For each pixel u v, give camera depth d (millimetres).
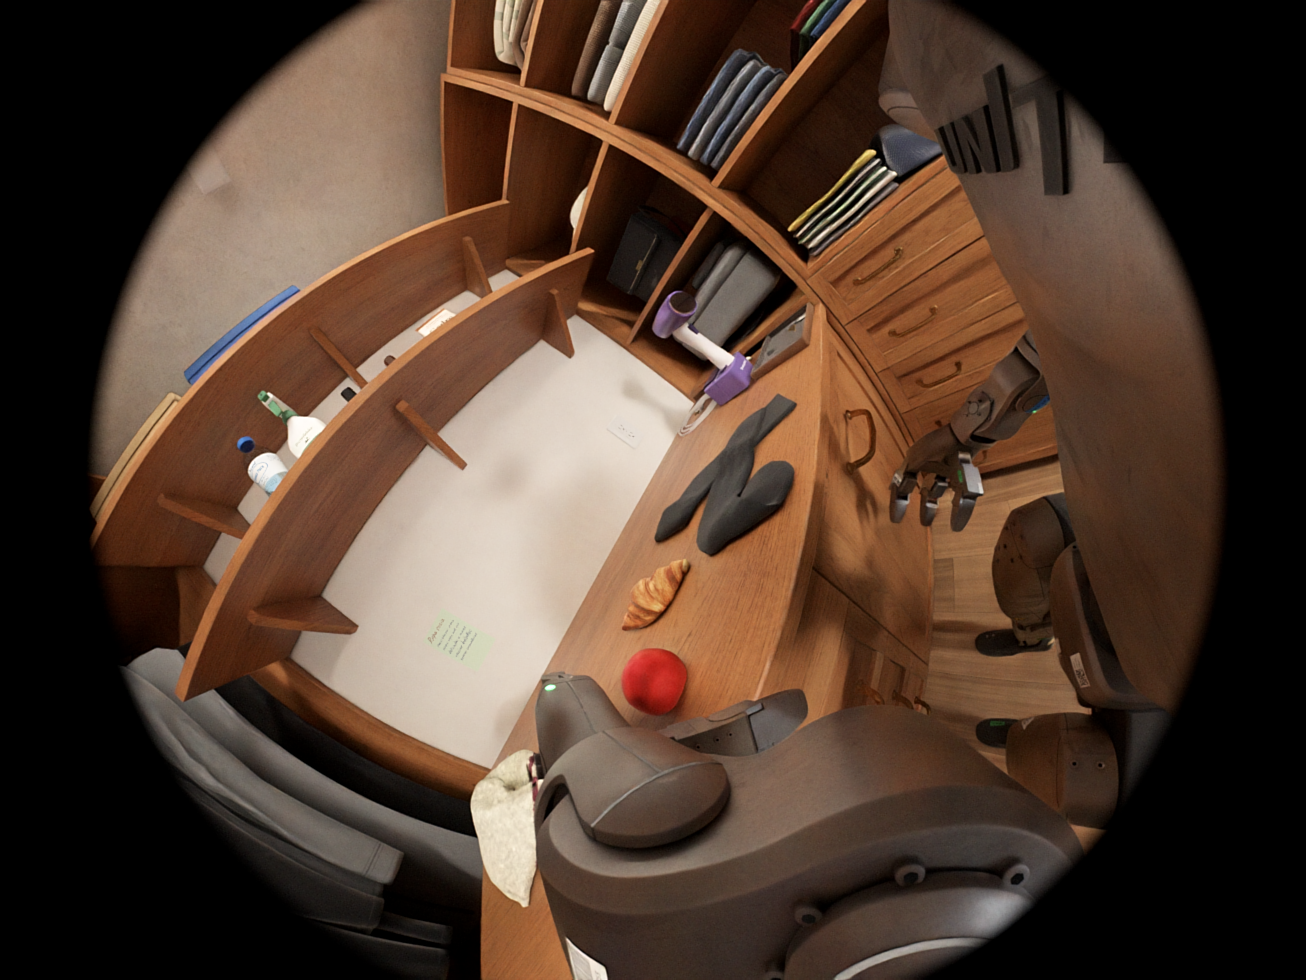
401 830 151
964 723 293
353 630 334
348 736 243
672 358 960
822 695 202
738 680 166
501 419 635
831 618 231
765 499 267
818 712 194
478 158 459
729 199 390
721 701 164
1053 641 209
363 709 296
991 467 501
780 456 306
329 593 335
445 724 379
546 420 695
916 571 461
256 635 157
